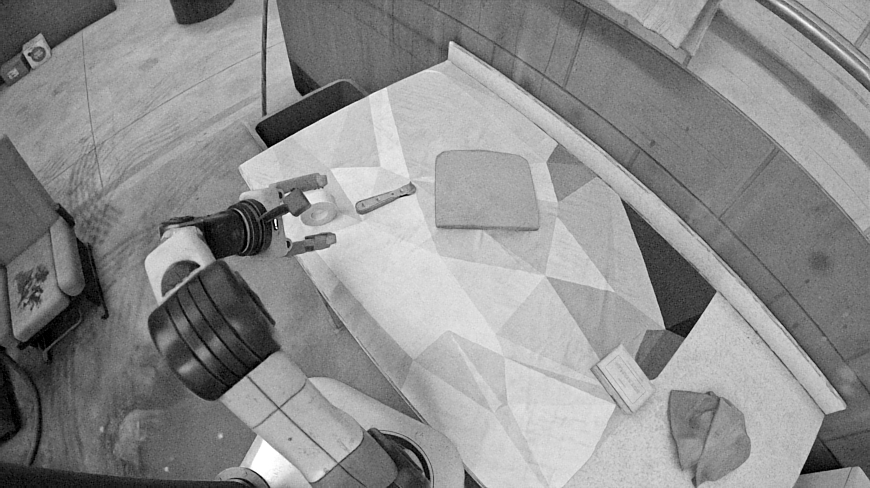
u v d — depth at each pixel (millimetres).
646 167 748
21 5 2180
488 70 922
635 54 621
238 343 218
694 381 625
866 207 399
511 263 724
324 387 498
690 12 412
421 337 648
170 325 204
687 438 552
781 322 631
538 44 783
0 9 2026
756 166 544
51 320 1241
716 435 530
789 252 558
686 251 745
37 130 2100
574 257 738
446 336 652
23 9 2222
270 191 475
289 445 256
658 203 746
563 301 693
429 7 968
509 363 634
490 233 753
